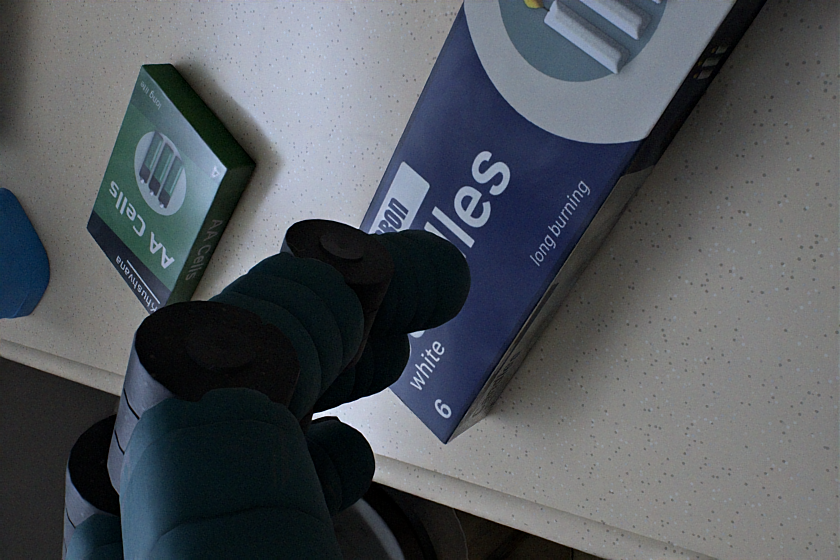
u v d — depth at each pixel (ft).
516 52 0.710
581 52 0.674
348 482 0.414
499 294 0.781
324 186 0.998
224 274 1.157
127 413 0.238
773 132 0.674
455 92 0.757
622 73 0.657
